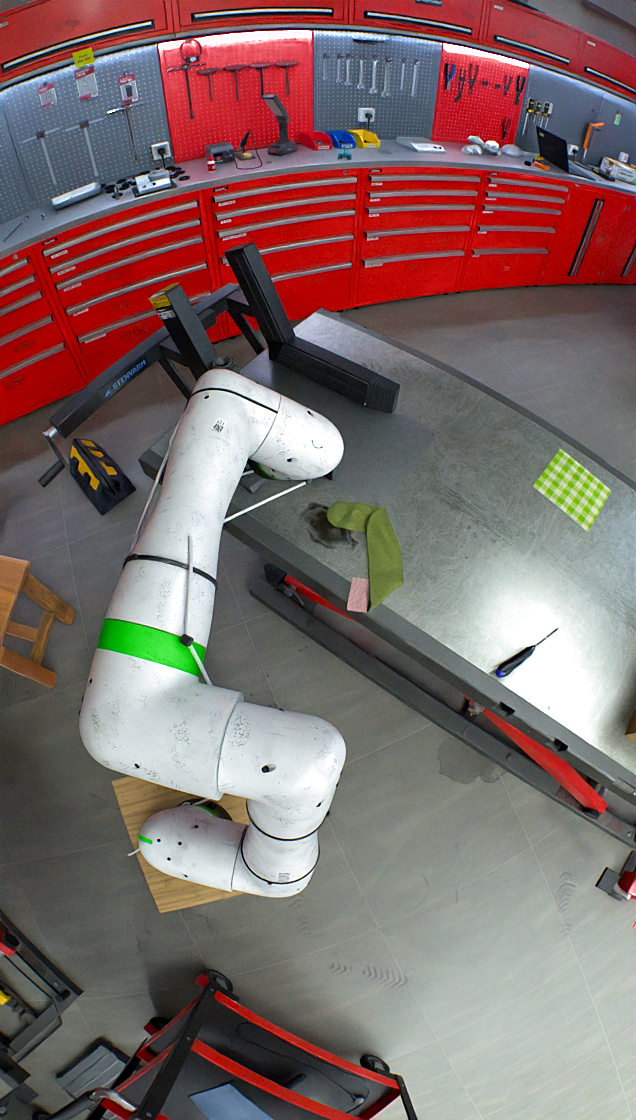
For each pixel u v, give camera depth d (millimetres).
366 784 1432
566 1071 784
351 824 1373
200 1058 633
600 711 821
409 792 1415
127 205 1440
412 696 1512
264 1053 839
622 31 992
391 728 1514
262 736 436
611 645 883
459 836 1337
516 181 1819
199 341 967
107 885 1253
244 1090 585
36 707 1531
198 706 444
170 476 555
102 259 1618
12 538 1849
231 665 1616
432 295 2586
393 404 1119
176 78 1229
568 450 1117
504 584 952
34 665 1433
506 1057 880
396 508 1034
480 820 1357
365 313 2472
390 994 1075
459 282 2487
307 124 1661
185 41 1044
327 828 1368
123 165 1552
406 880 1277
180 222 1617
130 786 931
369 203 1830
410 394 1190
